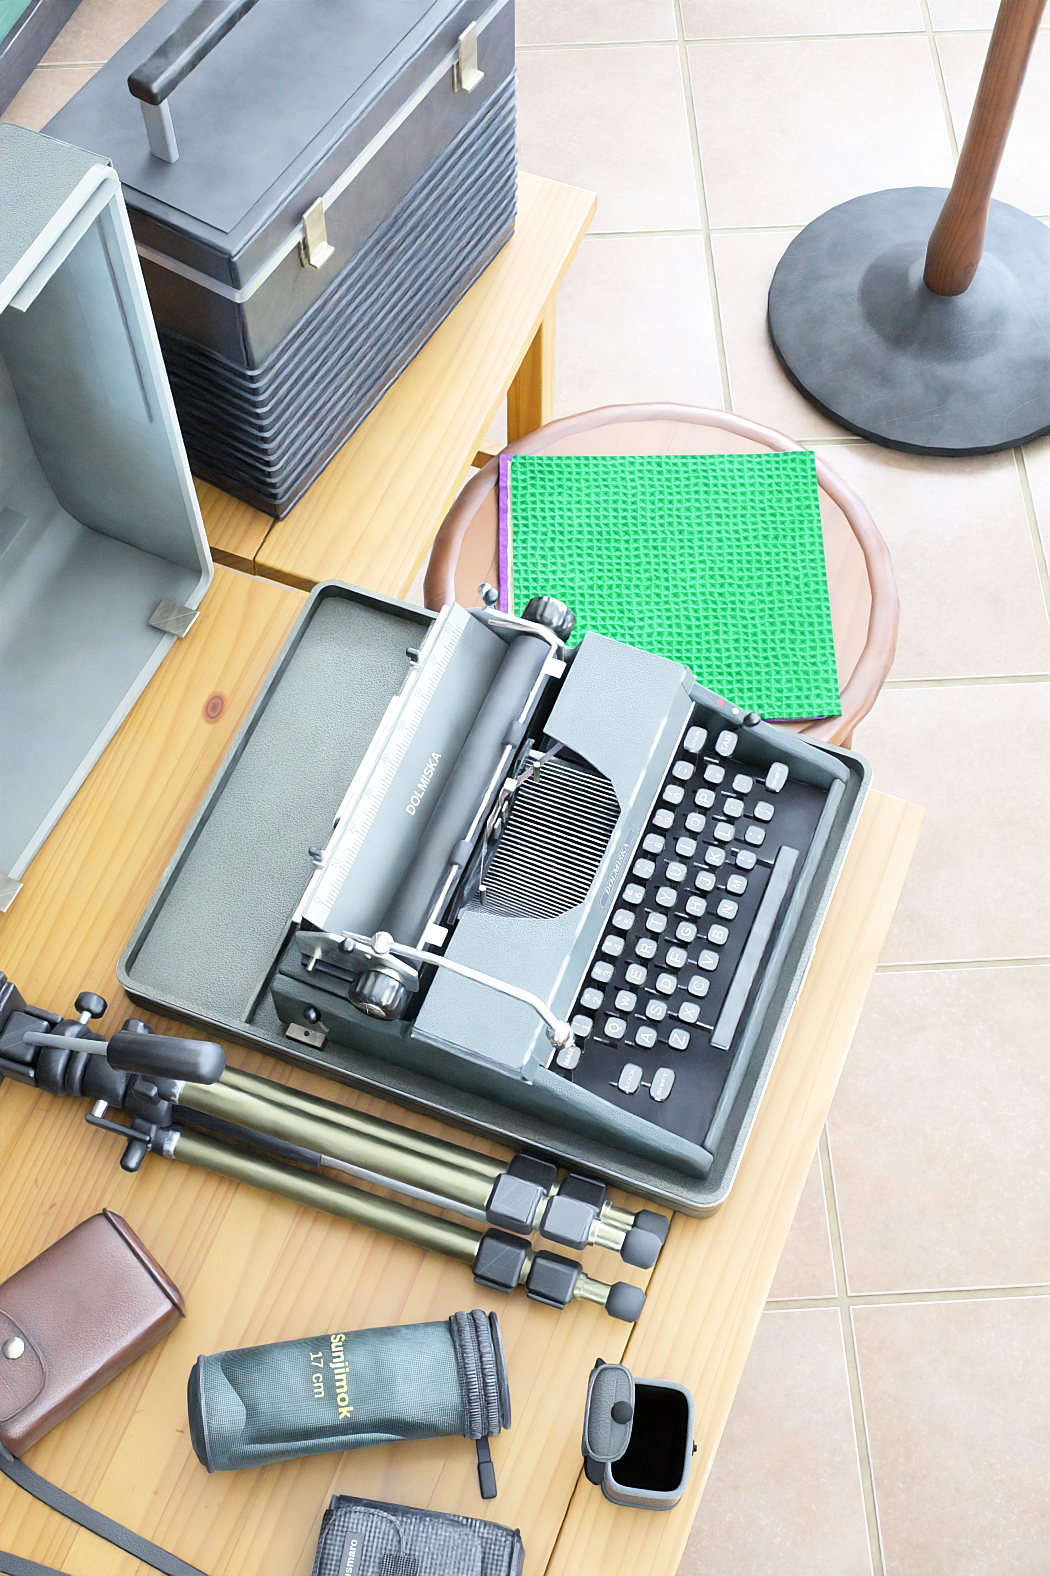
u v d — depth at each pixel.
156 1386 1.202
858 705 1.642
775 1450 1.650
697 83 2.383
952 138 2.345
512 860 1.303
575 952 1.220
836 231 2.236
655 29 2.425
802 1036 1.307
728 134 2.344
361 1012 1.221
